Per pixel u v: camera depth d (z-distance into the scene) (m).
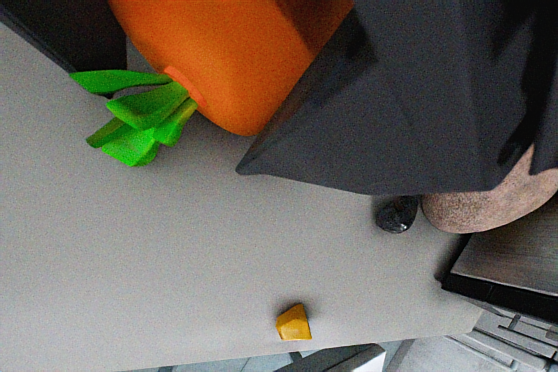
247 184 0.072
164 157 0.057
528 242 0.174
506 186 0.091
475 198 0.101
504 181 0.090
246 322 0.093
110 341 0.064
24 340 0.053
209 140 0.061
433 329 0.303
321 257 0.108
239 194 0.072
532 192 0.093
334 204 0.100
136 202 0.056
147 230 0.060
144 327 0.069
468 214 0.111
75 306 0.056
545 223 0.172
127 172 0.053
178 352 0.079
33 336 0.054
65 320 0.056
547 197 0.099
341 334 0.148
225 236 0.074
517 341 0.524
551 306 0.144
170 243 0.065
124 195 0.055
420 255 0.182
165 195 0.060
